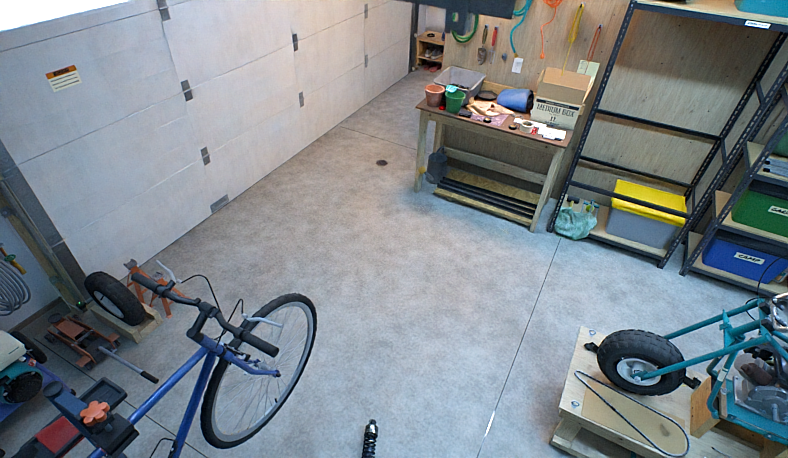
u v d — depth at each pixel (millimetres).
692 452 1948
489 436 2418
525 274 3356
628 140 3480
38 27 2204
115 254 3038
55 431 1550
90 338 2785
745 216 2992
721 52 2885
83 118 2544
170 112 3037
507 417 2503
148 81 2817
